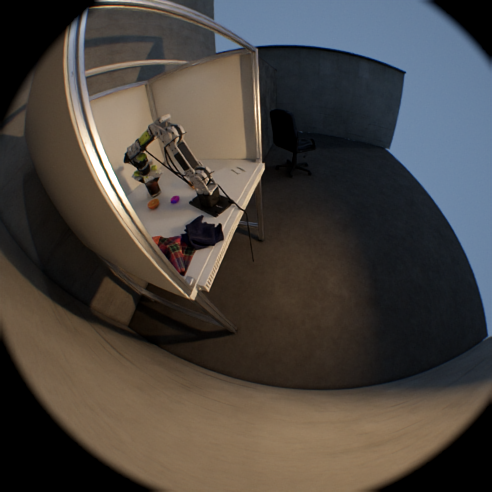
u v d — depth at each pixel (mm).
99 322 533
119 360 296
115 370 216
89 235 369
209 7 669
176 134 509
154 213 746
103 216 216
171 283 373
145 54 580
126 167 846
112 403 84
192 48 1017
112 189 186
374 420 178
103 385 116
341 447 94
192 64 613
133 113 731
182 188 895
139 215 744
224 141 1052
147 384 257
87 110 89
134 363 357
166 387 306
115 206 194
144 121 860
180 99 830
